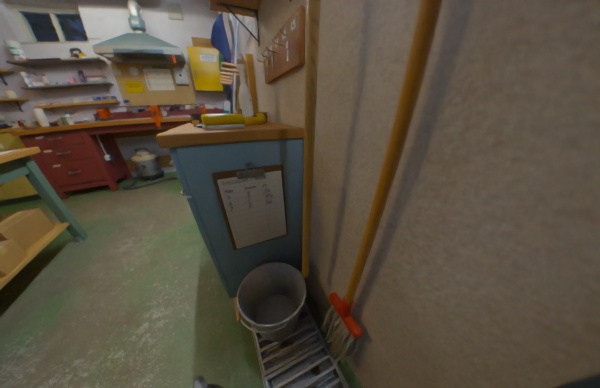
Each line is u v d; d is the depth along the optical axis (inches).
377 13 9.24
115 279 35.74
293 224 28.49
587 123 4.04
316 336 27.89
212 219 21.42
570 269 4.91
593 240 4.34
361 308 18.29
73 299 30.46
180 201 70.00
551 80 4.49
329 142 17.04
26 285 31.48
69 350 22.82
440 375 10.58
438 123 8.05
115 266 38.95
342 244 19.11
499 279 7.00
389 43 9.16
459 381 9.35
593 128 3.96
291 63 19.09
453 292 9.04
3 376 18.43
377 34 9.65
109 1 59.29
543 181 5.26
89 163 68.98
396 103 9.78
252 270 27.08
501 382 7.24
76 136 62.67
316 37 10.10
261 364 23.16
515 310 6.56
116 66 70.82
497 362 7.37
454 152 7.72
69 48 60.22
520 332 6.45
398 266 12.40
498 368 7.35
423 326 11.30
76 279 34.64
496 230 6.84
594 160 4.08
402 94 7.77
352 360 23.30
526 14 4.49
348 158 14.96
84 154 66.69
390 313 14.19
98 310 29.28
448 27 6.57
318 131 18.45
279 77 24.26
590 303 4.50
